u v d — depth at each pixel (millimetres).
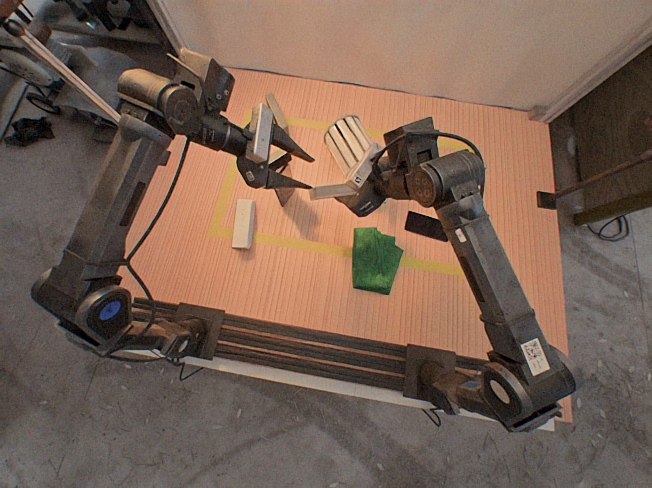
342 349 680
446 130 870
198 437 1396
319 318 701
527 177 824
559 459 1378
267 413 1431
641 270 1669
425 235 757
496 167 833
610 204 1532
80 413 1420
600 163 1671
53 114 1968
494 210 792
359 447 1390
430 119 320
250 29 790
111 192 271
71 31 1925
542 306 714
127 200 279
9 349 1506
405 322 700
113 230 278
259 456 1375
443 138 862
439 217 303
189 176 815
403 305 712
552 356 262
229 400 1447
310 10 699
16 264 1646
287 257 746
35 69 1464
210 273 732
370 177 425
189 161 830
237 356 646
